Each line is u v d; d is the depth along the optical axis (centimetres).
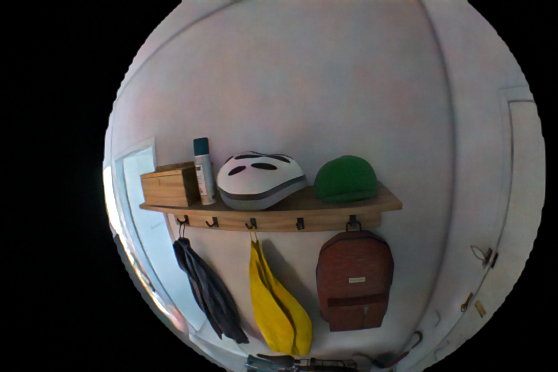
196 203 50.2
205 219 68.1
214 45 57.8
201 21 54.9
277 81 60.1
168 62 58.8
